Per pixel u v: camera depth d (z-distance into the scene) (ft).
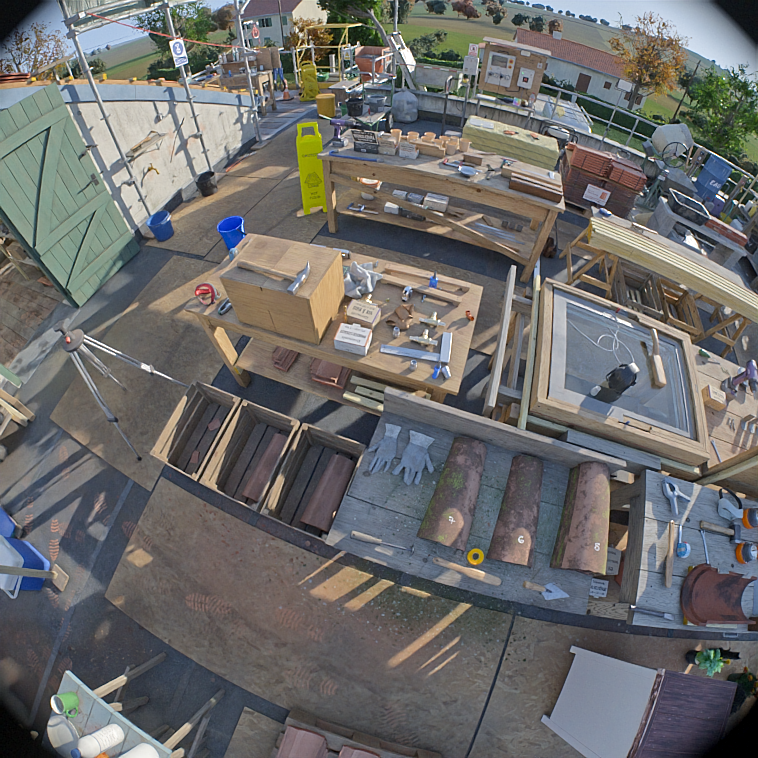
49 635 4.325
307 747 3.591
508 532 3.843
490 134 10.851
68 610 4.712
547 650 4.825
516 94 13.691
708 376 4.825
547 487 4.300
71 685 2.488
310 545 5.989
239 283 4.295
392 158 8.178
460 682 4.618
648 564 3.274
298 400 7.573
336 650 4.948
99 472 6.432
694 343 8.589
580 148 9.881
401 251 10.217
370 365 4.780
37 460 6.405
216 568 5.608
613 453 4.101
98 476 6.380
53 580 4.935
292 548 5.915
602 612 3.681
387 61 18.783
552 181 7.501
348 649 4.963
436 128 16.279
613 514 6.184
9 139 4.687
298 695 4.458
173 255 10.301
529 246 9.527
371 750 3.660
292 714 4.059
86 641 4.452
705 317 9.448
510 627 5.145
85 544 5.540
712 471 3.854
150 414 7.235
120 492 6.245
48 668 3.919
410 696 4.502
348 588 5.564
